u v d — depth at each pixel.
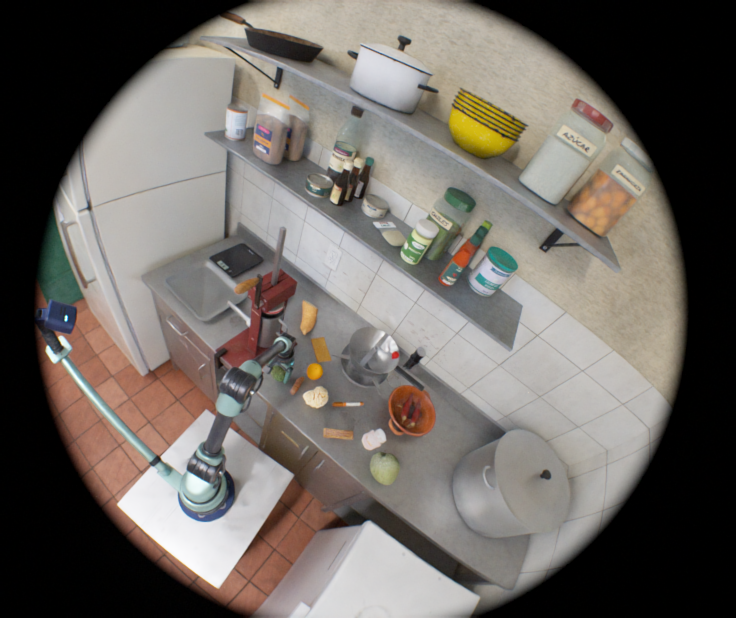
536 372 1.004
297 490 1.610
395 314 1.235
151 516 0.742
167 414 1.614
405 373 1.107
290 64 0.640
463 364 1.171
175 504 0.793
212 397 1.579
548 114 0.629
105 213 0.912
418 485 1.013
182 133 0.975
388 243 0.865
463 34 0.625
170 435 1.549
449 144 0.577
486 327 0.762
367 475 0.979
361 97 0.606
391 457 0.958
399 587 0.795
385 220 0.953
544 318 0.894
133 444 0.648
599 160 0.616
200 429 0.965
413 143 0.849
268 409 1.145
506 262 0.795
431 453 1.113
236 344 1.122
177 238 1.278
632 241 0.656
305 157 1.070
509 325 0.808
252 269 1.418
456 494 1.009
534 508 0.795
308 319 1.261
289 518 1.498
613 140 0.573
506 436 0.964
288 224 1.313
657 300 0.676
